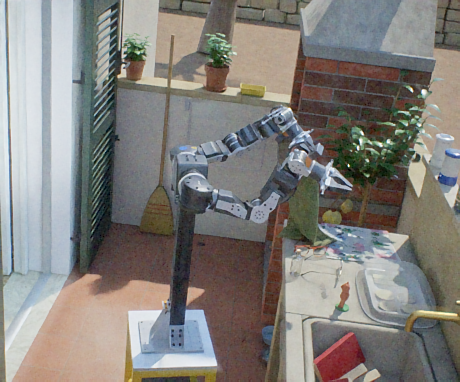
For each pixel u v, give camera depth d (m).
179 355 2.627
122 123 4.245
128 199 4.461
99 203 4.116
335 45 3.052
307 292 2.412
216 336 3.545
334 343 2.283
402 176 3.279
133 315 2.826
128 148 4.312
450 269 2.297
